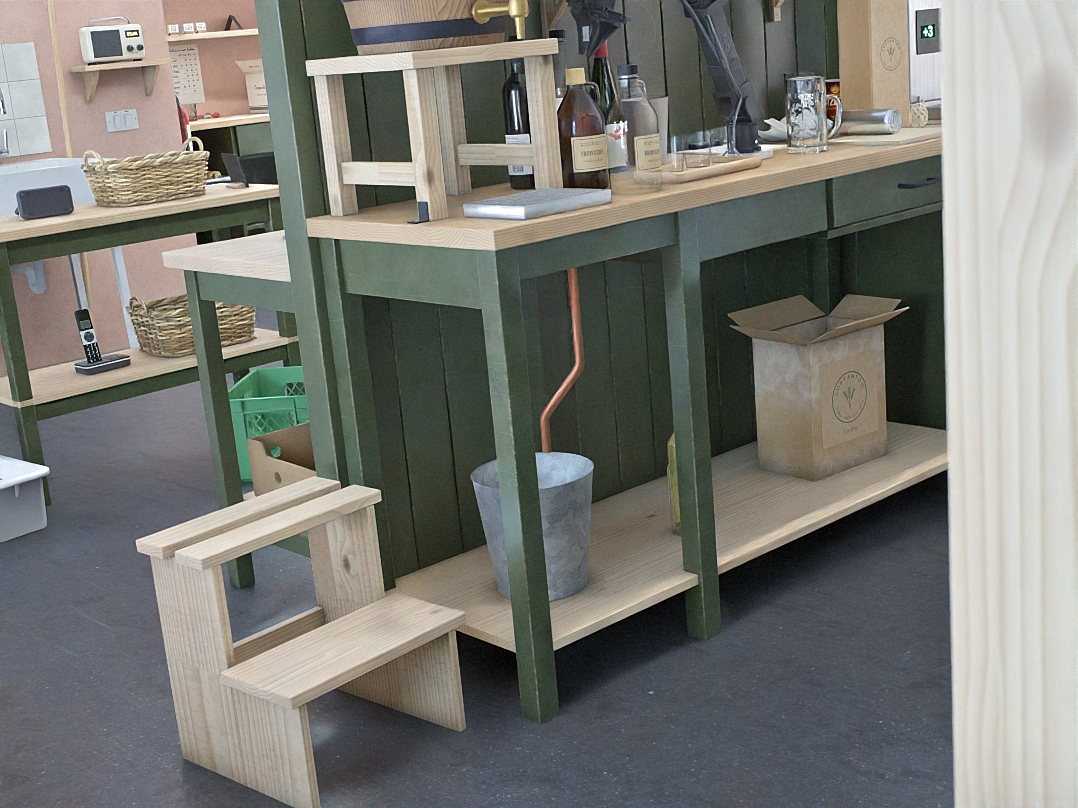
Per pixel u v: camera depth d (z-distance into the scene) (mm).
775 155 3178
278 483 3347
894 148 3113
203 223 4480
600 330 3370
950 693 2628
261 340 4707
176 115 6538
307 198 2796
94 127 6289
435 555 3122
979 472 490
